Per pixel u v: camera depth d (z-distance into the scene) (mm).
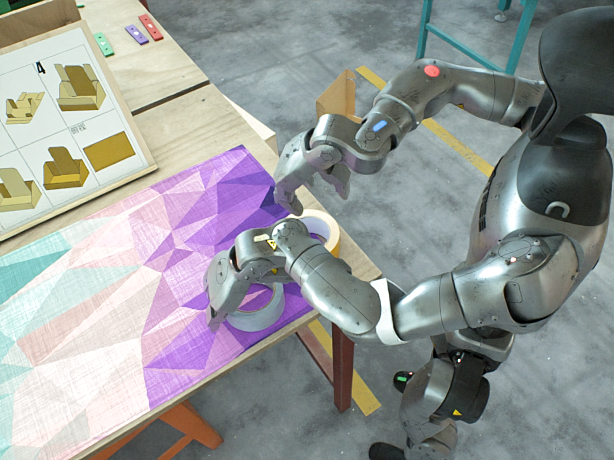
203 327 838
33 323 858
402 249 1881
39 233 982
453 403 846
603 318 1668
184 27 2919
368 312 560
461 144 2209
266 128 1587
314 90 2493
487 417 1492
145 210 1003
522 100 655
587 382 1540
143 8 1502
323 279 590
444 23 2811
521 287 503
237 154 1090
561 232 529
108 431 740
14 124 926
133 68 1311
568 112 460
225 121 1161
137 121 1177
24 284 908
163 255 933
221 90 2530
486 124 2281
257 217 978
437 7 2920
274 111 2408
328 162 649
